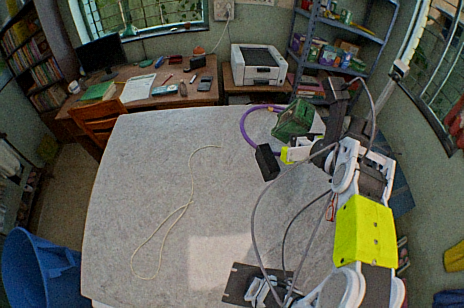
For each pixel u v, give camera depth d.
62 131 1.471
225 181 0.547
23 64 0.694
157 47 1.216
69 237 0.965
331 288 0.082
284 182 0.542
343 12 0.742
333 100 0.230
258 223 0.461
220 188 0.532
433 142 0.553
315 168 0.572
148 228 0.442
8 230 0.554
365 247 0.092
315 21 0.790
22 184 0.965
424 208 0.571
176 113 0.743
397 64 0.238
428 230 0.471
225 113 0.741
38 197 1.130
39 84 0.941
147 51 1.229
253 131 0.679
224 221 0.466
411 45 0.633
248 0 0.951
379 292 0.057
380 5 0.724
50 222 0.999
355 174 0.162
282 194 0.516
